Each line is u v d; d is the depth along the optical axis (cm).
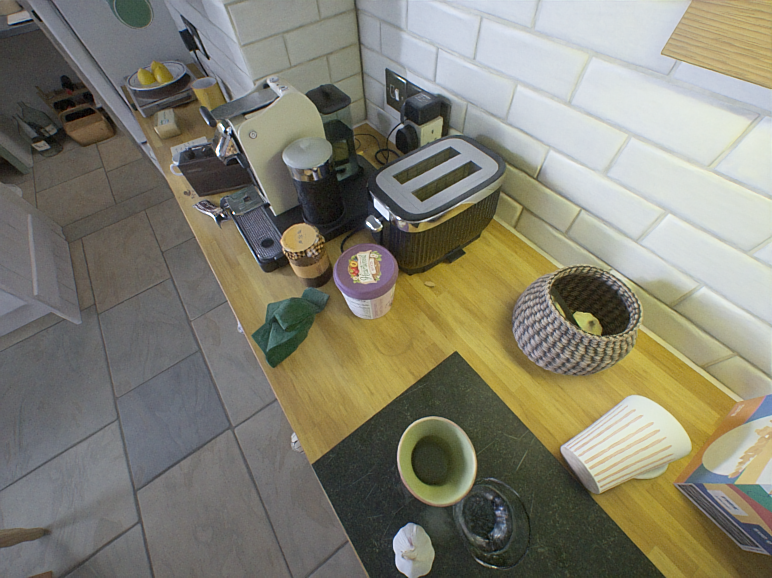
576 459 41.6
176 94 107.9
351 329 59.5
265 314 62.4
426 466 44.4
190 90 109.0
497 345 56.0
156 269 188.7
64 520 122.3
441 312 60.2
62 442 138.1
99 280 186.8
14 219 168.2
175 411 142.3
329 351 57.3
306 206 65.2
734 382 48.0
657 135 39.9
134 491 126.4
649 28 35.4
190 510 121.4
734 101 33.4
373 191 54.0
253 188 71.8
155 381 150.6
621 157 44.6
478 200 54.5
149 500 124.1
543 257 65.7
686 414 48.1
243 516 119.3
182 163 74.7
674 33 32.5
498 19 49.1
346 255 55.1
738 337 44.3
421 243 54.8
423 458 45.0
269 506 120.5
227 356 155.3
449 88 63.9
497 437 46.5
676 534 40.7
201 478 127.1
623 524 41.5
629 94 40.1
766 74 29.0
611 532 39.9
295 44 72.3
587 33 40.4
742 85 32.1
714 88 33.8
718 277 42.5
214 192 82.4
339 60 80.6
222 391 145.9
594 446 41.3
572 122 47.6
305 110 59.1
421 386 51.2
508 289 62.0
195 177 77.8
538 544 39.7
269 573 109.9
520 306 51.5
